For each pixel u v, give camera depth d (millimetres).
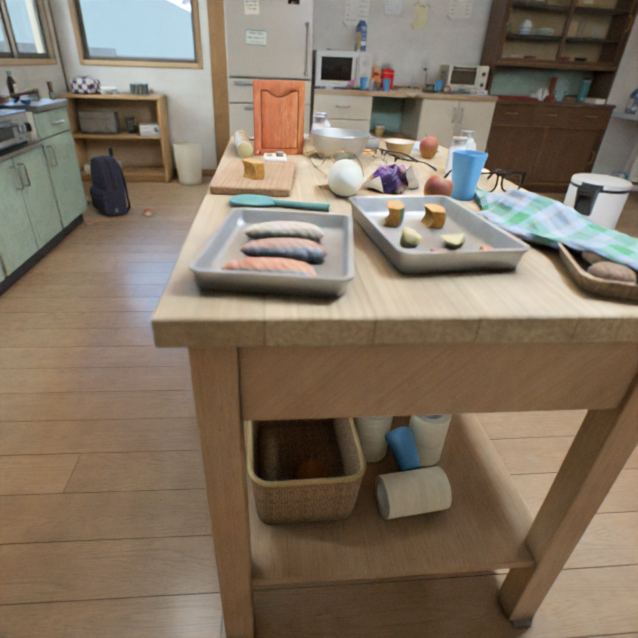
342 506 954
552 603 1069
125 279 2504
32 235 2503
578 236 765
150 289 2410
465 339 550
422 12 4088
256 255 641
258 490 902
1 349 1883
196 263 562
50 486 1303
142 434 1498
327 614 1031
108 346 1936
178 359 1872
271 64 3563
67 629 982
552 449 1507
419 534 964
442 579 1111
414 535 962
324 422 1242
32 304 2223
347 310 533
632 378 666
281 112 1294
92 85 3937
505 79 4426
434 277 625
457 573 1125
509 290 598
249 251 638
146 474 1356
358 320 523
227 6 3338
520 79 4437
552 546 875
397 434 1067
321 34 4118
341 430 1131
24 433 1478
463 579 1113
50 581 1069
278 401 631
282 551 919
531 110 4188
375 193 1007
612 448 732
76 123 4239
